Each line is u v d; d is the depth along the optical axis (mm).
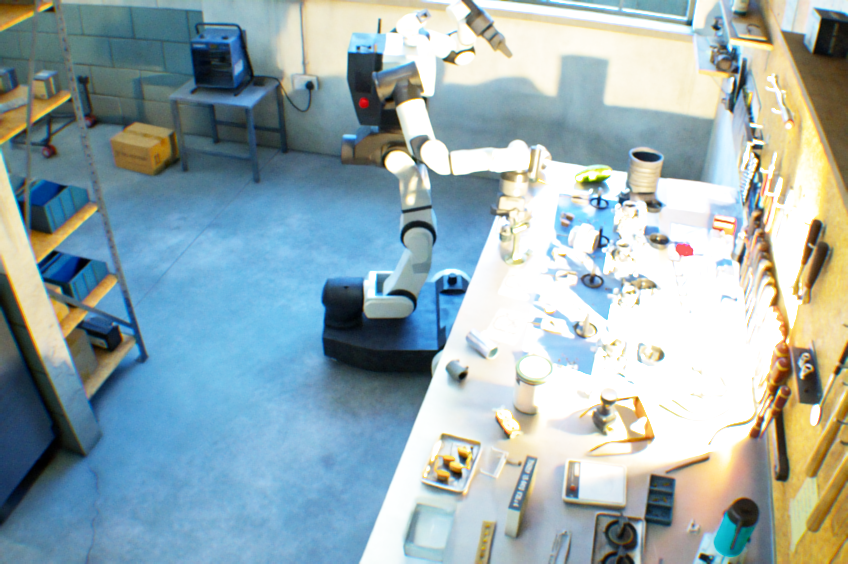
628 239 2472
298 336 3285
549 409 1824
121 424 2757
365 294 3067
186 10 4366
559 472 1658
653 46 3900
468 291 2203
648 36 3876
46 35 4682
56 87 2344
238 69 4199
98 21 4534
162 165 4443
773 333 1685
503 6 3973
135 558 2260
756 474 1660
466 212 4221
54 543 2255
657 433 1767
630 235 2494
